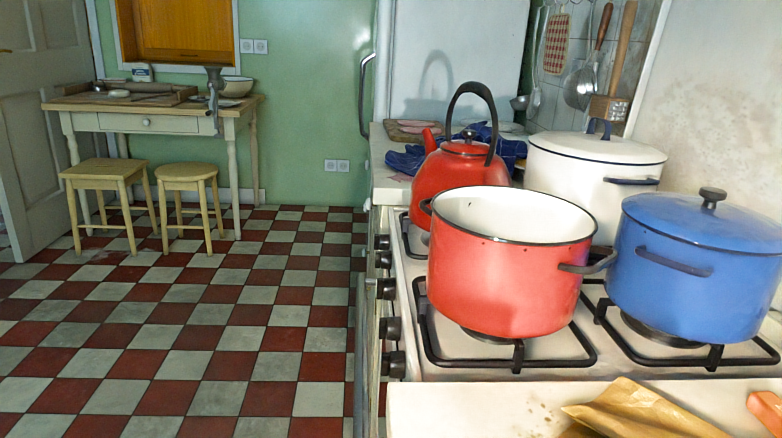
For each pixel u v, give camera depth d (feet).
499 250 1.669
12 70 7.205
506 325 1.770
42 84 7.944
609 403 1.457
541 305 1.745
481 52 5.694
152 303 6.845
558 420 1.415
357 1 9.424
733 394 1.560
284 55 9.724
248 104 8.581
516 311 1.744
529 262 1.666
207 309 6.799
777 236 1.747
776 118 2.151
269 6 9.347
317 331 6.481
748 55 2.341
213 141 10.304
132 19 9.739
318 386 5.485
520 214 2.266
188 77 9.756
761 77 2.253
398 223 3.197
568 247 1.678
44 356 5.615
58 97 8.443
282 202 10.953
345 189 10.936
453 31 5.581
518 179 3.844
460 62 5.724
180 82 9.783
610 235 2.650
